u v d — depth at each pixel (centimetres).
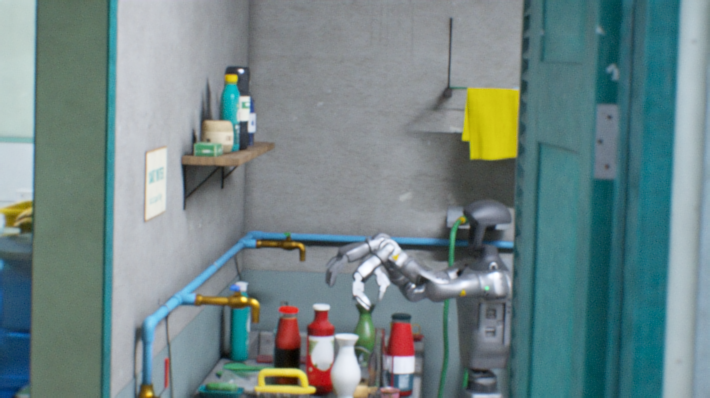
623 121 204.7
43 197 331.6
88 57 328.8
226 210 510.9
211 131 434.6
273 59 550.9
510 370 294.3
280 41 550.3
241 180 544.6
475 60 546.5
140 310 374.1
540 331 242.9
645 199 192.4
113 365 345.9
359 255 477.0
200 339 464.4
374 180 551.7
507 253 550.5
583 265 216.5
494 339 472.7
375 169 551.4
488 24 545.3
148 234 380.7
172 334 418.7
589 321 215.4
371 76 549.2
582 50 222.4
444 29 546.4
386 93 549.3
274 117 552.4
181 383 433.8
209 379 470.8
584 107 217.9
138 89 362.7
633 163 198.9
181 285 430.1
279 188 554.1
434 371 554.8
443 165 549.8
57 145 330.6
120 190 346.9
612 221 210.0
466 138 518.6
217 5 476.8
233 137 445.5
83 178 330.7
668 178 192.0
